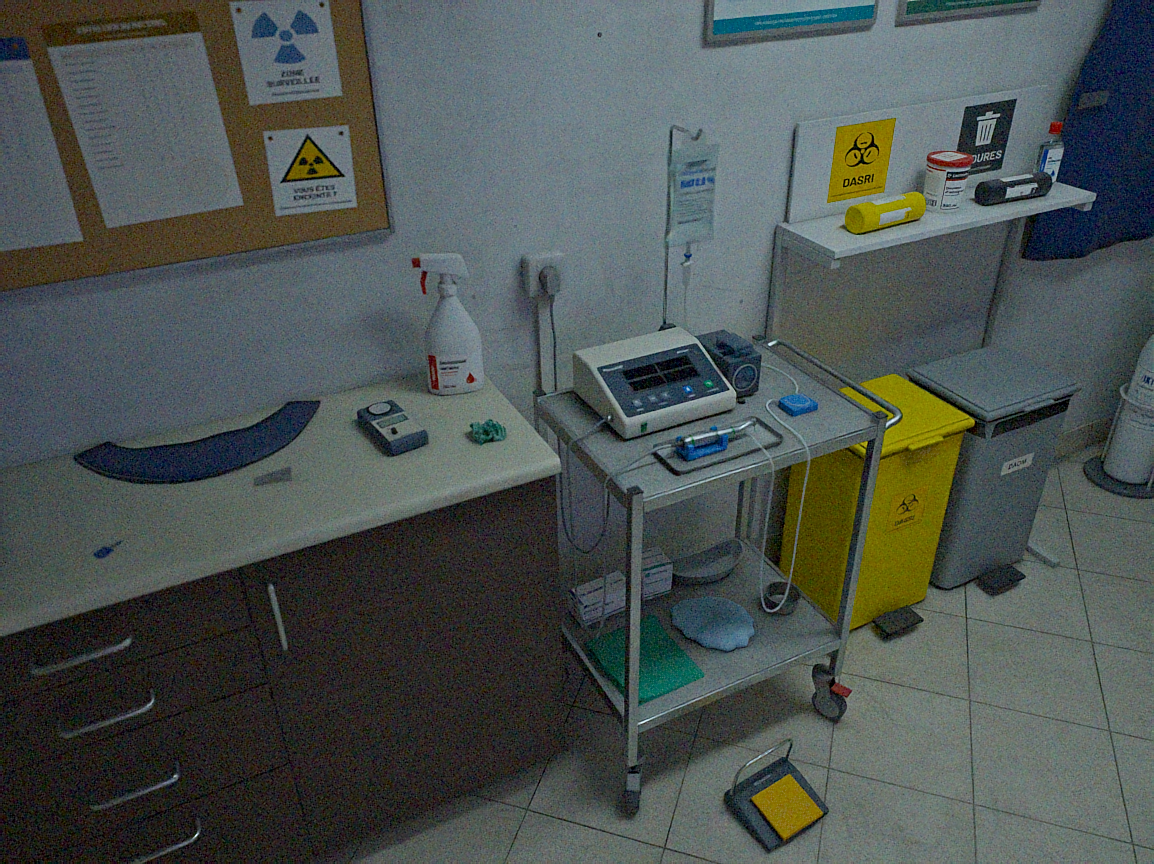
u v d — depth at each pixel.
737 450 1.695
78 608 1.312
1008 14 2.140
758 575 2.240
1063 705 2.208
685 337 1.883
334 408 1.751
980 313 2.594
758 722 2.174
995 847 1.895
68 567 1.361
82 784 1.475
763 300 2.202
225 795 1.620
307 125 1.544
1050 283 2.675
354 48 1.522
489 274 1.838
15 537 1.424
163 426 1.680
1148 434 2.850
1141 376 2.803
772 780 1.989
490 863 1.876
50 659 1.351
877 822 1.945
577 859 1.881
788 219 2.102
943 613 2.483
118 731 1.460
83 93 1.381
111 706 1.433
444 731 1.799
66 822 1.495
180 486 1.535
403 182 1.674
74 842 1.520
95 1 1.338
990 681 2.274
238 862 1.709
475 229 1.780
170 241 1.530
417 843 1.917
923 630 2.427
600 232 1.910
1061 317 2.776
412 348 1.836
